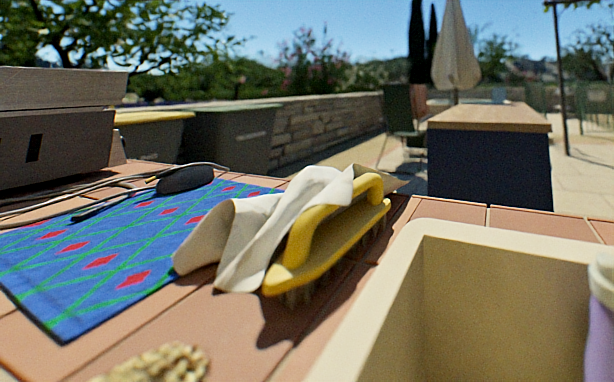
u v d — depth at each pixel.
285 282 0.193
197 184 0.447
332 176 0.373
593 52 9.121
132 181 0.494
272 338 0.176
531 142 0.939
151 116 1.362
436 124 1.075
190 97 22.414
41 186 0.481
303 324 0.186
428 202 0.378
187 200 0.395
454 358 0.255
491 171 0.975
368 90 8.031
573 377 0.223
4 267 0.251
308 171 0.339
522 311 0.241
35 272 0.243
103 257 0.263
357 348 0.159
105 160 0.530
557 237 0.285
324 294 0.213
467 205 0.366
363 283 0.224
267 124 2.065
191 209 0.365
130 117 1.332
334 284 0.224
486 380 0.244
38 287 0.224
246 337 0.178
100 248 0.278
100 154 0.523
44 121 0.460
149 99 32.360
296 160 3.033
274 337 0.177
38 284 0.227
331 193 0.251
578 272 0.231
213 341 0.175
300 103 3.149
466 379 0.249
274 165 2.728
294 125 3.031
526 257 0.246
